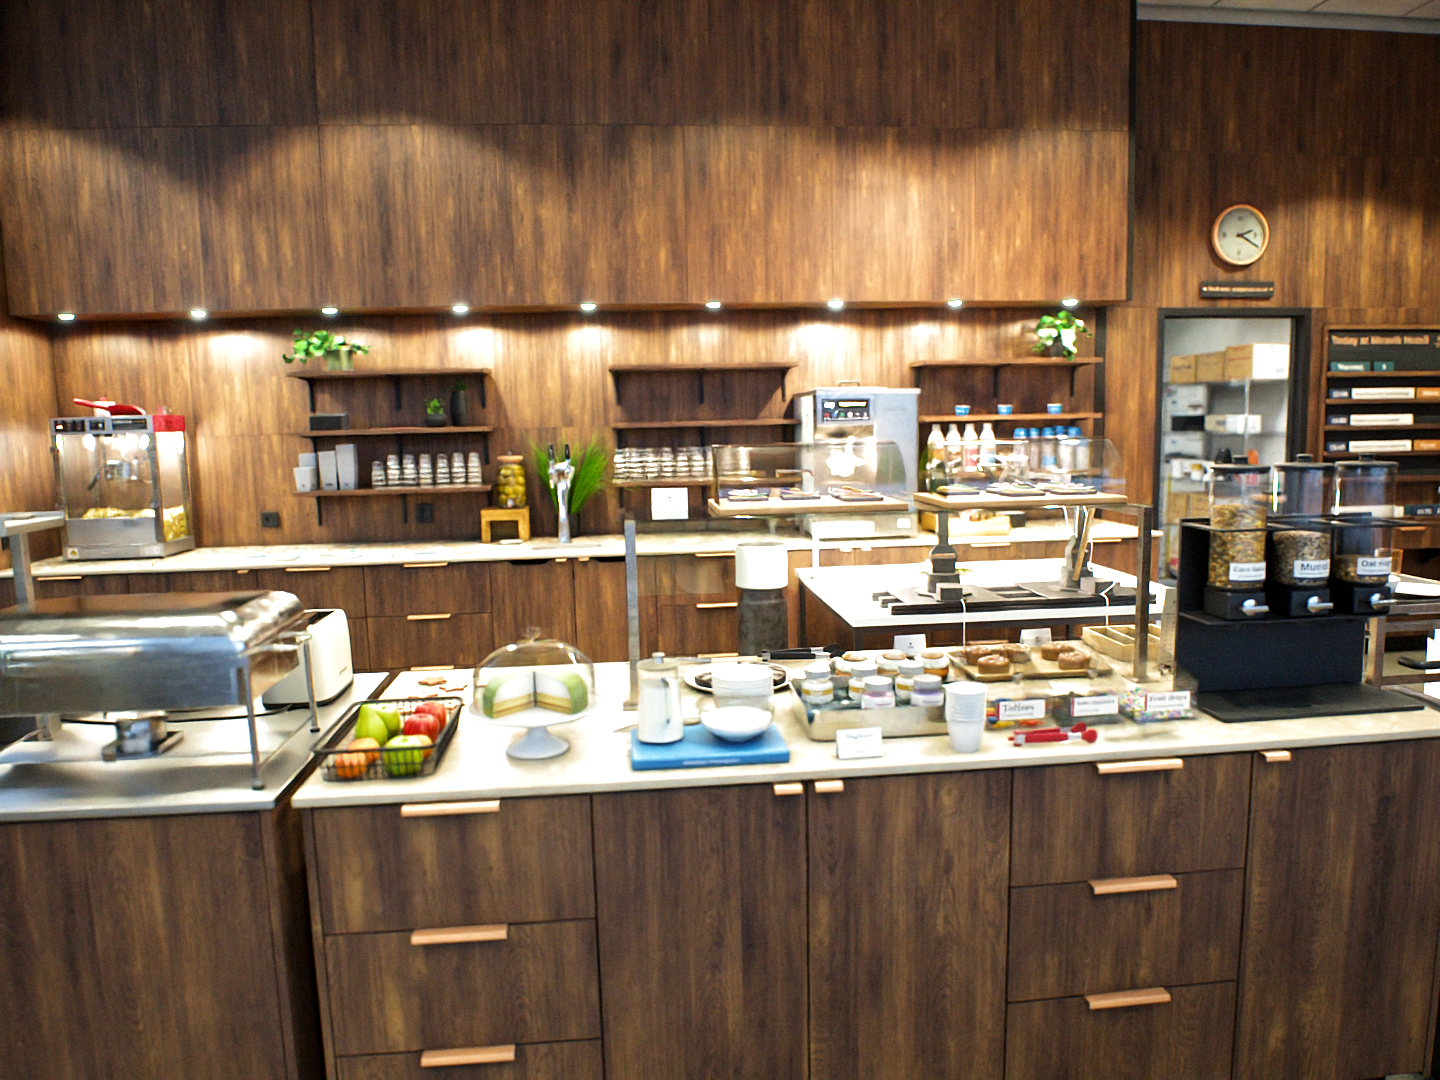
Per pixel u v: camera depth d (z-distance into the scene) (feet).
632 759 6.028
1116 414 18.941
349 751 5.852
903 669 7.072
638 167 16.313
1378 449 19.456
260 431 17.350
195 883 5.739
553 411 17.837
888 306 17.875
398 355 17.434
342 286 16.065
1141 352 18.838
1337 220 18.917
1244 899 6.480
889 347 18.322
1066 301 17.524
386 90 15.752
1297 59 18.434
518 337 17.610
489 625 15.779
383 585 15.526
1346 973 6.637
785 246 16.725
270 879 5.782
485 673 8.487
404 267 16.129
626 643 16.046
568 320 17.663
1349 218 18.937
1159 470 19.155
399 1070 6.015
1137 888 6.288
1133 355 18.829
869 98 16.556
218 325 17.052
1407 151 18.890
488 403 17.701
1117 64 16.913
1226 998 6.560
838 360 18.255
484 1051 6.012
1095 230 17.241
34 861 5.624
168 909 5.741
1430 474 19.759
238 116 15.567
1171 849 6.371
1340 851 6.509
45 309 15.624
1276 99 18.489
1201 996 6.537
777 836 6.075
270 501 17.519
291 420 17.382
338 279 16.044
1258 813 6.405
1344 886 6.547
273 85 15.563
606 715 7.200
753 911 6.121
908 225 16.894
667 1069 6.198
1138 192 18.440
